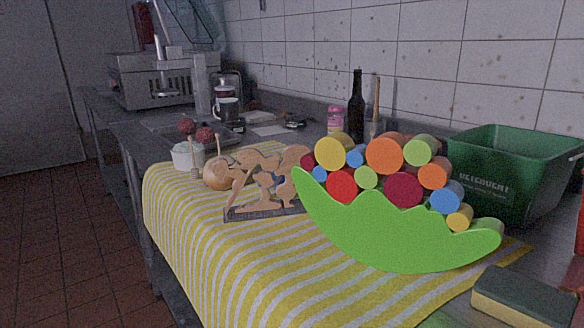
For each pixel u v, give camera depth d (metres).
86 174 3.457
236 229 0.631
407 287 0.481
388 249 0.495
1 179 3.401
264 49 1.653
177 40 2.636
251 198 0.756
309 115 1.441
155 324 1.625
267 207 0.687
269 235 0.611
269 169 0.660
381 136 0.453
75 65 3.603
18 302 1.798
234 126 1.247
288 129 1.305
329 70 1.310
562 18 0.708
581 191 0.729
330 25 1.252
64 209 2.758
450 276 0.500
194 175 0.856
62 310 1.732
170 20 2.662
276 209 0.691
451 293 0.468
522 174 0.578
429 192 0.710
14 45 3.227
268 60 1.646
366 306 0.449
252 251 0.561
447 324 0.423
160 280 1.526
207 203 0.731
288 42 1.483
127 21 3.751
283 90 1.598
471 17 0.849
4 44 3.188
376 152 0.458
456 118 0.937
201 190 0.794
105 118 1.585
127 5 3.662
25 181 3.333
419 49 0.982
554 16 0.718
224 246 0.587
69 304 1.769
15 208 2.803
